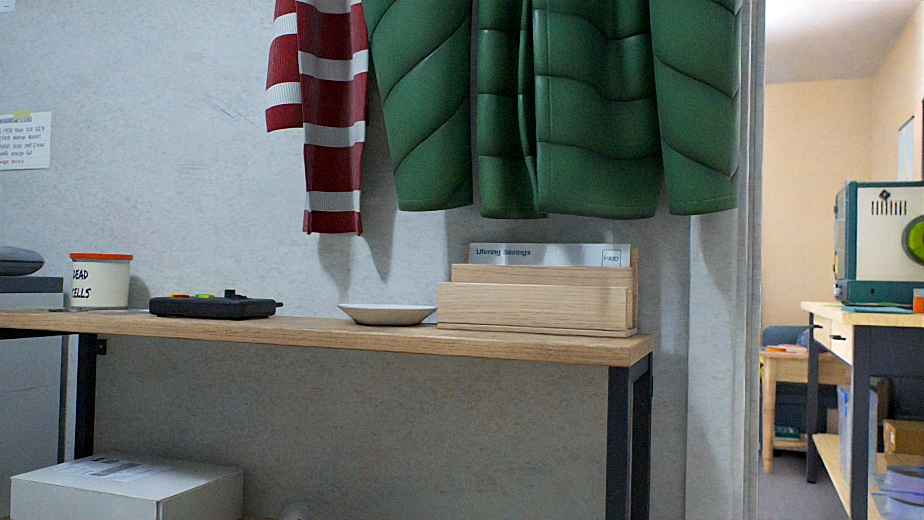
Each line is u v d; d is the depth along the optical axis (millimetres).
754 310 994
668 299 1005
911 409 3633
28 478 1095
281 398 1206
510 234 1083
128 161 1328
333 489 1170
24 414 1275
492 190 965
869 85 5854
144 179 1314
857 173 5865
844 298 2933
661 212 1011
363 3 996
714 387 965
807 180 5986
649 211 960
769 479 3402
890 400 3079
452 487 1102
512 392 1075
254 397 1224
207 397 1256
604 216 900
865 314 2010
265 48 1236
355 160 1107
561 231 1057
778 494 3161
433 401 1116
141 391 1303
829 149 5938
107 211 1341
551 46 870
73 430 1354
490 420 1085
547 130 856
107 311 1181
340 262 1177
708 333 969
